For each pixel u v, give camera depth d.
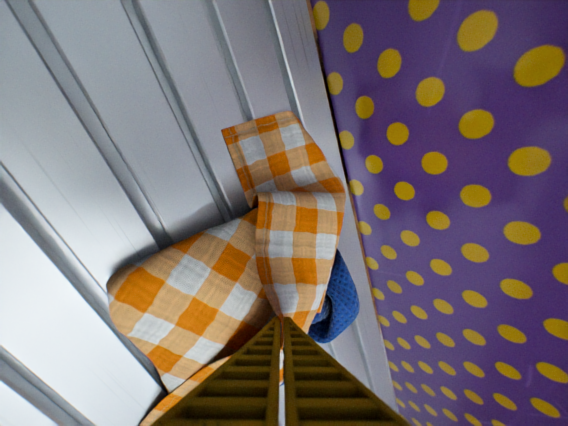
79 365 0.151
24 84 0.120
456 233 0.214
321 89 0.235
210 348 0.162
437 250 0.237
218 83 0.176
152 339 0.150
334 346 0.312
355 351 0.345
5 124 0.118
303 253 0.183
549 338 0.198
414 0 0.160
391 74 0.192
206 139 0.177
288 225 0.179
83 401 0.155
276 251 0.174
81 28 0.129
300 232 0.184
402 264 0.280
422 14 0.160
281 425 0.275
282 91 0.209
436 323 0.285
